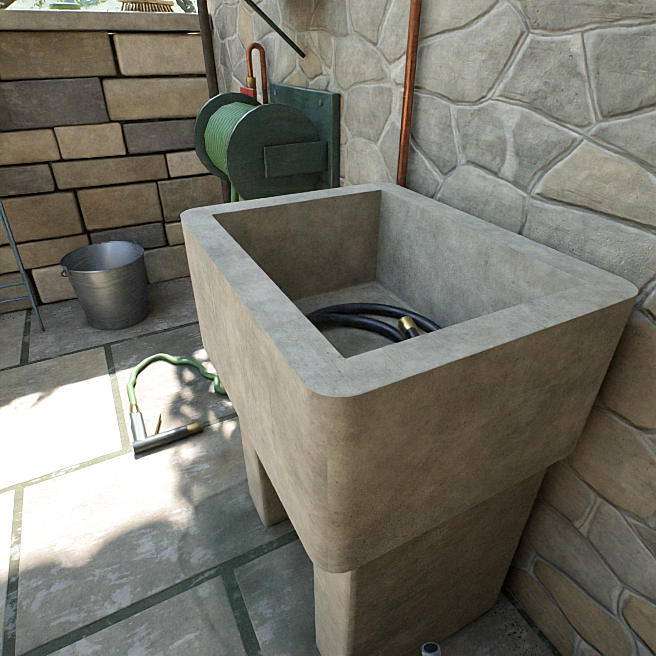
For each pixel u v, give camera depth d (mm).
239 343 472
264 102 1191
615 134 449
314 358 338
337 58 864
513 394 403
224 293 477
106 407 1191
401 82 717
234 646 717
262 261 696
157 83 1490
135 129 1522
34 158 1427
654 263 447
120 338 1471
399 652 645
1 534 879
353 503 365
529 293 520
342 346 650
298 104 1014
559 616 692
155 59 1453
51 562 831
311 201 687
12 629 736
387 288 793
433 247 653
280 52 1076
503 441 438
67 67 1359
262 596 783
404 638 627
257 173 912
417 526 437
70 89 1387
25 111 1362
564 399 458
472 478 444
